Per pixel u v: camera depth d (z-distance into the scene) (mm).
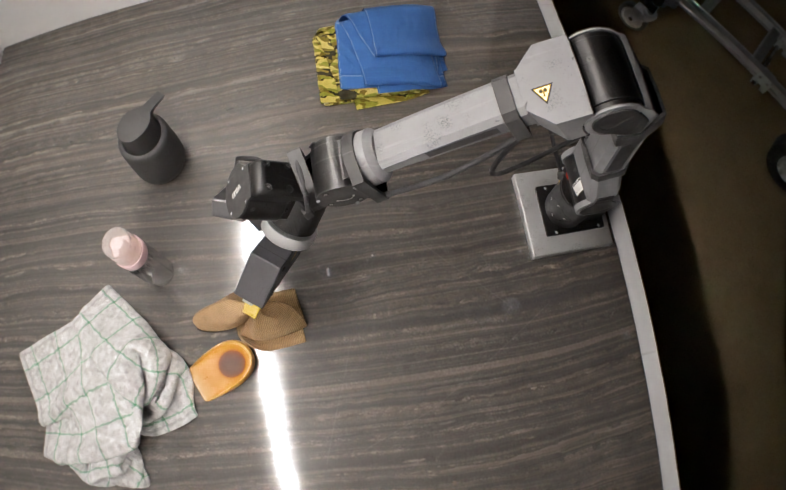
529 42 971
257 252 641
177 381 813
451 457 808
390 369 837
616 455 809
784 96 1657
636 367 841
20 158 907
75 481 782
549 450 811
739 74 1982
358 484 797
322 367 836
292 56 955
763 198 1855
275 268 640
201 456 800
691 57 1988
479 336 850
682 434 1657
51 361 817
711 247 1805
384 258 875
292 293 849
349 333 848
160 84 941
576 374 838
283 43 961
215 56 955
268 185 586
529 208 879
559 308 861
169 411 807
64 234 875
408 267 872
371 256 875
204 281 862
